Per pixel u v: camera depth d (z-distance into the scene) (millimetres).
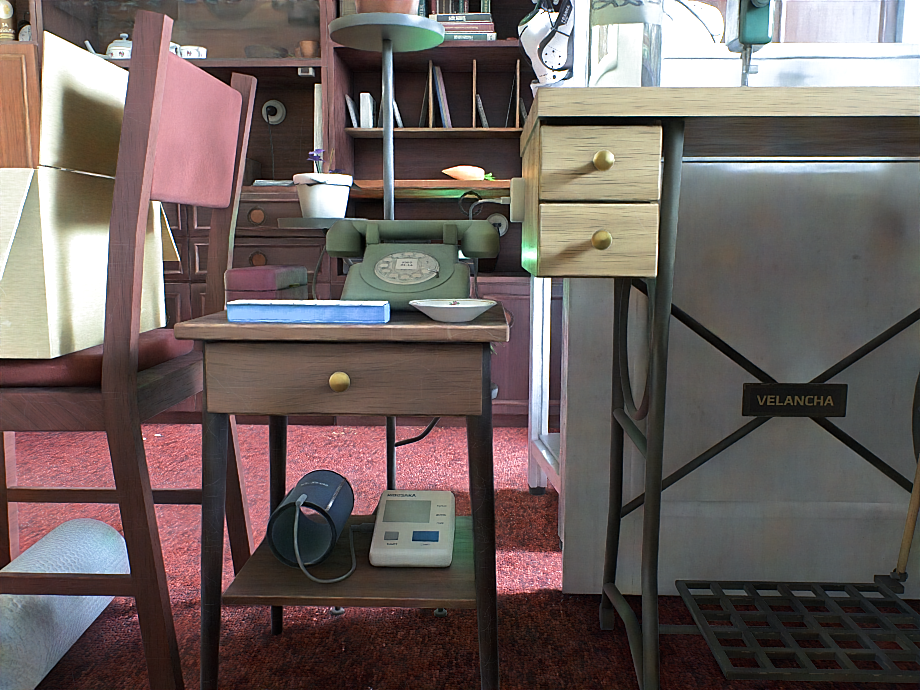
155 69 895
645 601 930
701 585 1155
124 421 953
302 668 1143
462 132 2683
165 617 991
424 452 2301
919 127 866
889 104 783
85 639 1224
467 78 2801
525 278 2524
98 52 2817
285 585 953
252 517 1761
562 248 824
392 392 870
